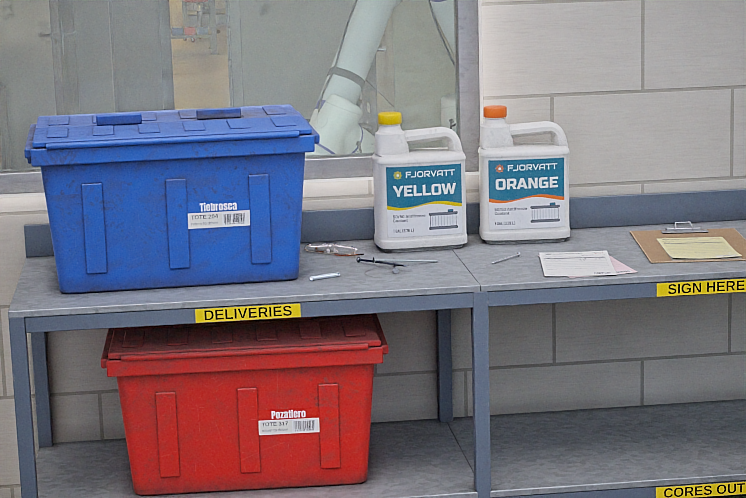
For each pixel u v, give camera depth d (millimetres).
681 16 3919
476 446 3535
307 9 8956
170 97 12492
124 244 3477
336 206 3913
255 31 8947
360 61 4773
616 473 3639
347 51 4776
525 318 4015
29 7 8793
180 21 20819
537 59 3900
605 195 3980
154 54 12431
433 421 4016
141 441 3549
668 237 3843
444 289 3463
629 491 3595
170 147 3425
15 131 8906
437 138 3788
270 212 3504
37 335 3864
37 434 3936
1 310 3872
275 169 3482
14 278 3861
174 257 3495
